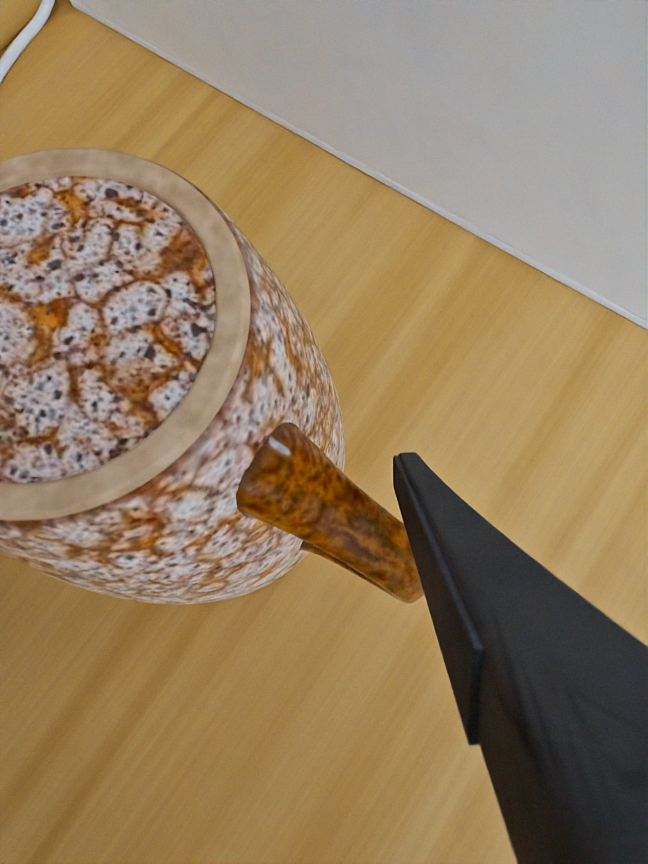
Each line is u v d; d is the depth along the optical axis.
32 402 0.081
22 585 0.172
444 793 0.150
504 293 0.189
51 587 0.171
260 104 0.211
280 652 0.162
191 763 0.156
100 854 0.151
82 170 0.090
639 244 0.156
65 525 0.077
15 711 0.162
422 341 0.186
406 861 0.146
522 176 0.162
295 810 0.151
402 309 0.190
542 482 0.171
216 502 0.090
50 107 0.223
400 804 0.150
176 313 0.084
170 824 0.152
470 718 0.058
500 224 0.183
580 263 0.176
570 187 0.155
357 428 0.179
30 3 0.230
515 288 0.189
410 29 0.145
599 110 0.132
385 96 0.169
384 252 0.196
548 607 0.059
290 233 0.201
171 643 0.165
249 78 0.202
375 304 0.191
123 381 0.081
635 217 0.150
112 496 0.076
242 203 0.205
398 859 0.147
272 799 0.152
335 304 0.192
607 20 0.116
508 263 0.192
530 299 0.188
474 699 0.057
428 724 0.155
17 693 0.164
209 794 0.153
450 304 0.189
